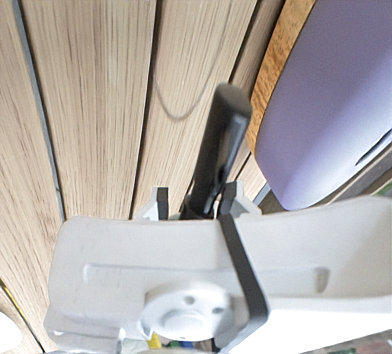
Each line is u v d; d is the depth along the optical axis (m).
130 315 0.082
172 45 0.157
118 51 0.147
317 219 0.088
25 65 0.139
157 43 0.155
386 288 0.068
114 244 0.098
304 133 0.165
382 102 0.144
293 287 0.081
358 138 0.153
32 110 0.149
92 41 0.141
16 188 0.176
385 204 0.084
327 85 0.154
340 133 0.152
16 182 0.173
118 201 0.213
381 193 2.412
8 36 0.132
